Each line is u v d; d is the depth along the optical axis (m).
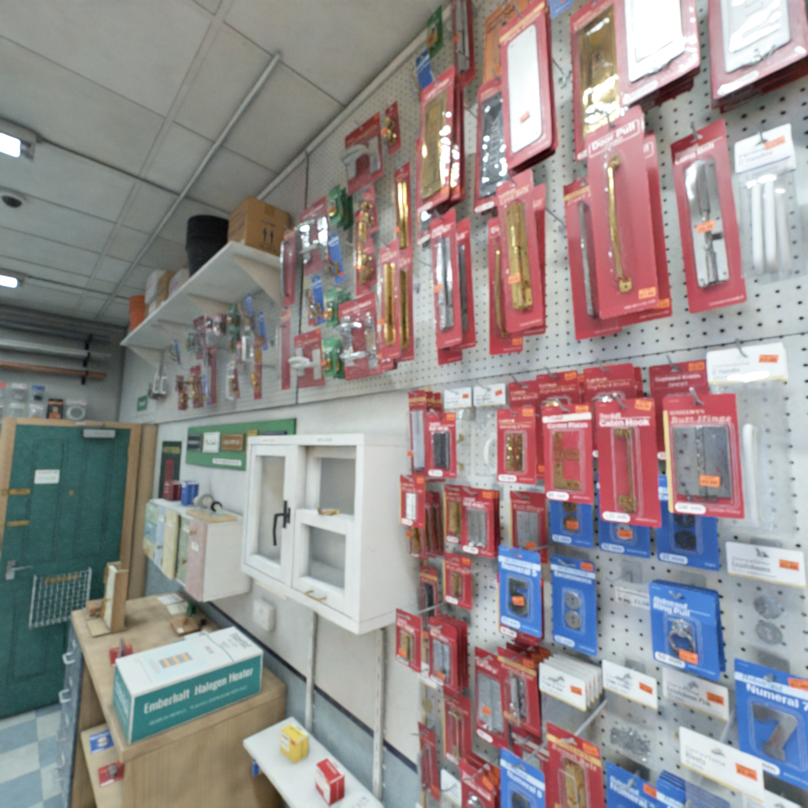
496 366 1.056
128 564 3.335
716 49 0.673
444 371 1.184
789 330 0.657
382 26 1.405
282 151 2.004
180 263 3.255
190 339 2.598
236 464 2.229
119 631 2.139
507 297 0.810
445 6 1.339
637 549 0.756
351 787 1.273
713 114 0.758
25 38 1.466
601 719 0.807
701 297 0.672
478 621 1.030
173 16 1.382
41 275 3.534
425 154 1.021
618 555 0.810
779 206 0.604
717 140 0.661
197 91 1.674
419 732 1.094
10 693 2.828
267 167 2.121
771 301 0.676
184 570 2.063
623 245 0.661
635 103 0.690
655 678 0.748
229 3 1.336
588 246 0.809
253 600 1.973
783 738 0.595
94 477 3.223
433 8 1.345
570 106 0.968
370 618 1.054
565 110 0.977
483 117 1.011
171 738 1.399
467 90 1.214
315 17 1.380
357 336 1.322
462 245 0.958
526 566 0.787
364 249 1.313
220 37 1.452
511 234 0.805
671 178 0.800
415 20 1.384
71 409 4.607
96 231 2.789
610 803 0.752
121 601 2.153
